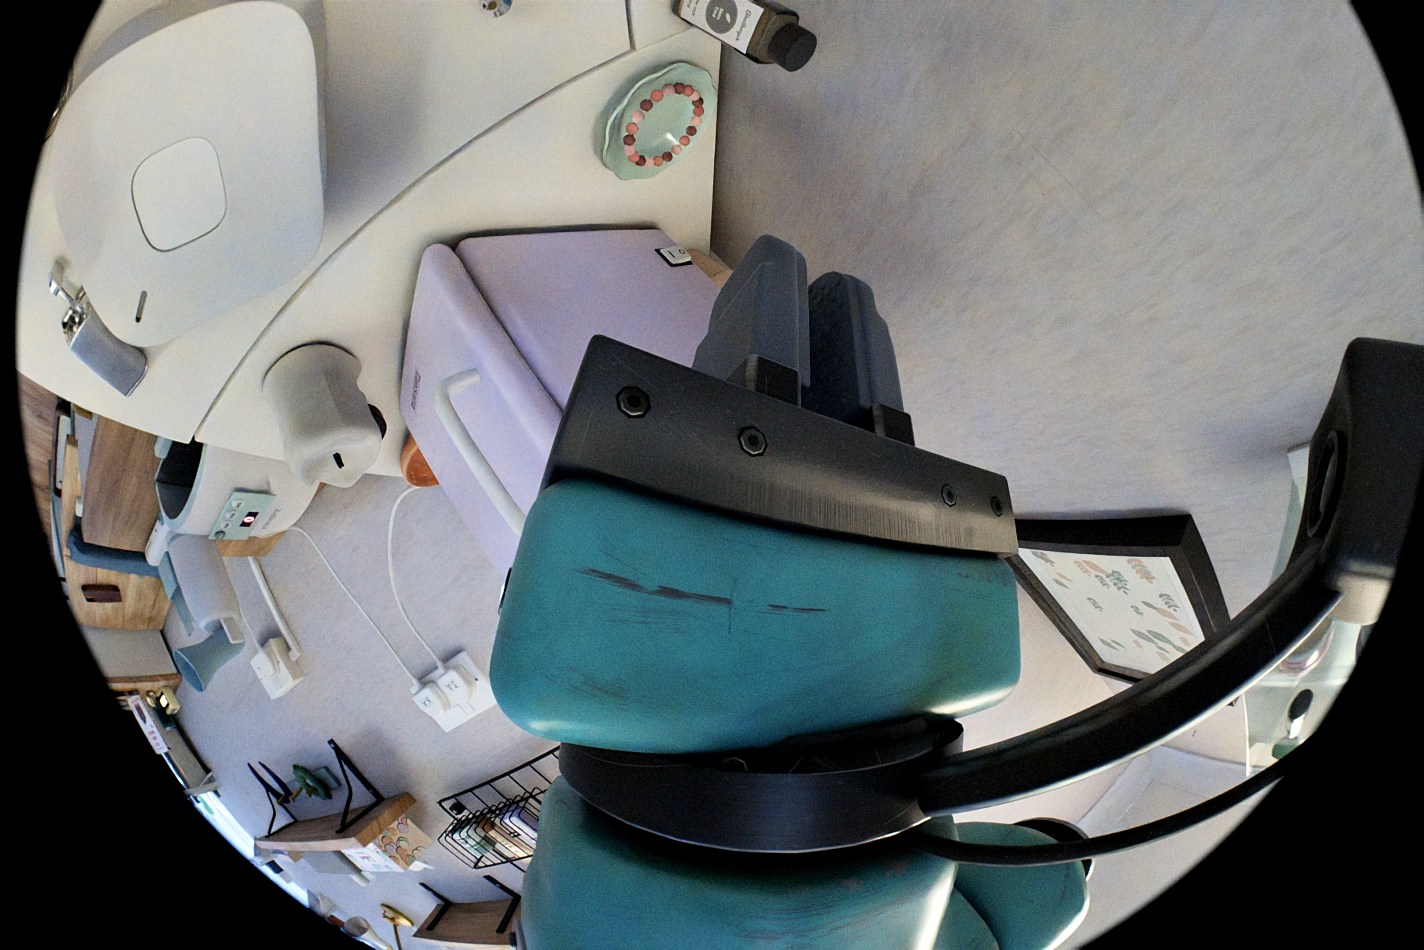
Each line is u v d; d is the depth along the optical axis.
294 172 0.101
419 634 0.400
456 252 0.242
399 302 0.244
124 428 0.102
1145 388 0.190
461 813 0.286
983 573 0.065
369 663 0.381
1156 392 0.182
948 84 0.192
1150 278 0.156
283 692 0.294
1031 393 0.289
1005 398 0.320
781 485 0.059
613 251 0.336
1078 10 0.107
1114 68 0.112
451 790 0.316
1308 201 0.051
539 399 0.199
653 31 0.228
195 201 0.066
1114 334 0.195
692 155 0.374
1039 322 0.245
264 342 0.161
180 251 0.068
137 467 0.121
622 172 0.302
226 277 0.095
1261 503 0.114
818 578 0.052
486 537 0.257
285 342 0.176
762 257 0.106
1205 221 0.111
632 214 0.383
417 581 0.444
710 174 0.423
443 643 0.417
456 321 0.207
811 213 0.382
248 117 0.070
